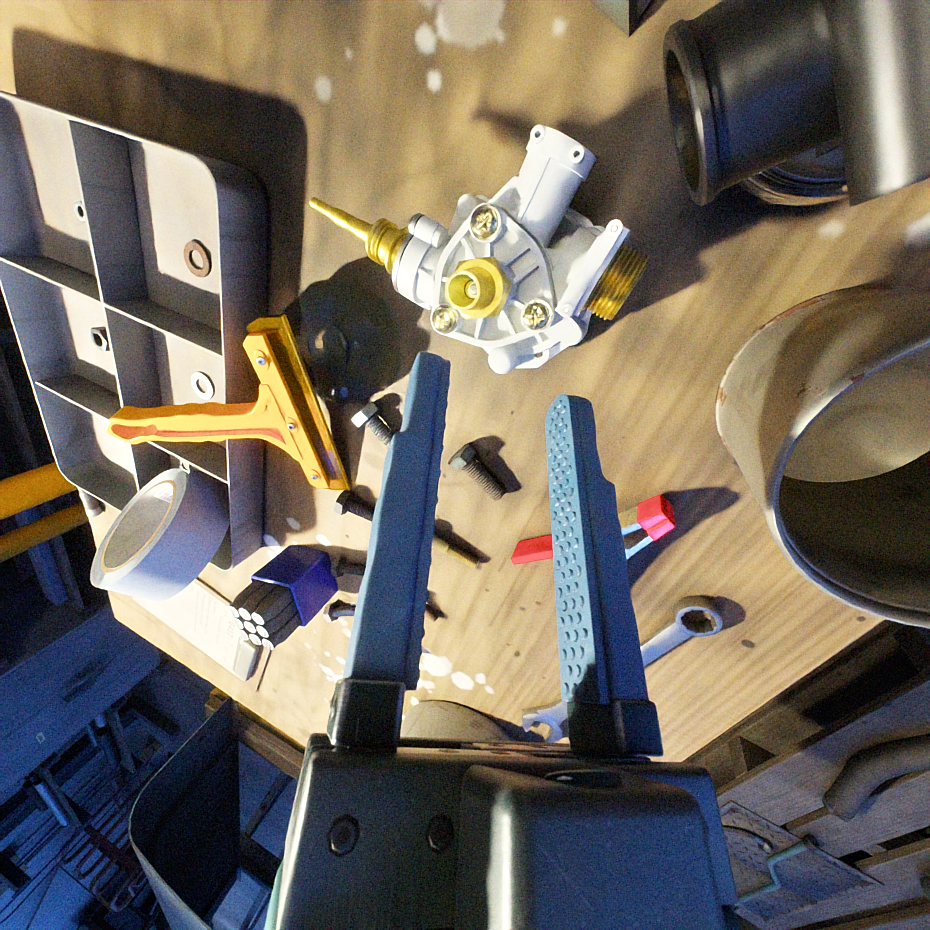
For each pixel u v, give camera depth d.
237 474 0.329
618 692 0.094
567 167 0.137
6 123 0.295
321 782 0.062
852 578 0.139
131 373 0.334
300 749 1.073
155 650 2.786
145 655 2.715
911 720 0.811
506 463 0.269
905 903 1.193
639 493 0.244
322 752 0.067
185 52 0.234
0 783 2.127
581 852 0.050
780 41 0.074
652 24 0.161
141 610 0.600
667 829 0.055
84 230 0.317
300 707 0.538
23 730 2.109
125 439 0.287
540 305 0.150
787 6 0.073
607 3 0.156
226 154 0.251
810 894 1.114
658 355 0.209
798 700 1.021
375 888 0.058
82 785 3.734
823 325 0.146
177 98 0.248
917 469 0.179
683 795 0.058
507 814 0.051
